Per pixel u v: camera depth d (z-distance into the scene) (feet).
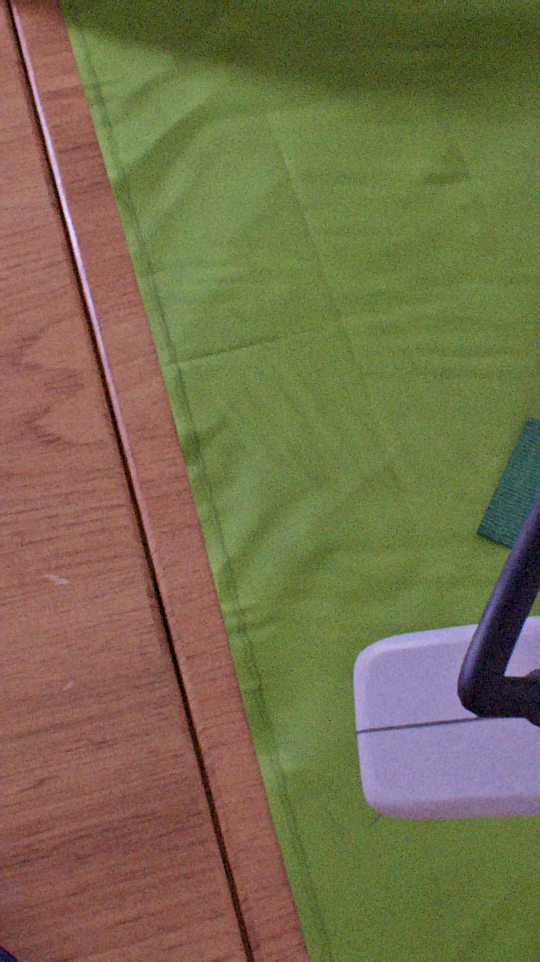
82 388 2.024
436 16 2.401
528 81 2.322
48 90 2.323
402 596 1.852
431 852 1.682
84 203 2.199
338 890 1.660
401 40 2.372
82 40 2.377
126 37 2.380
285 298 2.100
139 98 2.309
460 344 2.056
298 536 1.898
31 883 1.669
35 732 1.763
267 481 1.941
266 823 1.703
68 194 2.209
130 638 1.827
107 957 1.625
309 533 1.900
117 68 2.344
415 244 2.150
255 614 1.840
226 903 1.657
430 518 1.910
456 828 1.696
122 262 2.140
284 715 1.770
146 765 1.741
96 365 2.050
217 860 1.683
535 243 2.150
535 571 0.528
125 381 2.030
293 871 1.671
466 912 1.646
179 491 1.937
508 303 2.093
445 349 2.051
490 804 0.680
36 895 1.661
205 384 2.023
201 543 1.896
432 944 1.628
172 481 1.945
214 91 2.316
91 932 1.640
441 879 1.665
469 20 2.396
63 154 2.251
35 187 2.217
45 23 2.402
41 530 1.908
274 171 2.227
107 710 1.777
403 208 2.187
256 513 1.916
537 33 2.379
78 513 1.921
